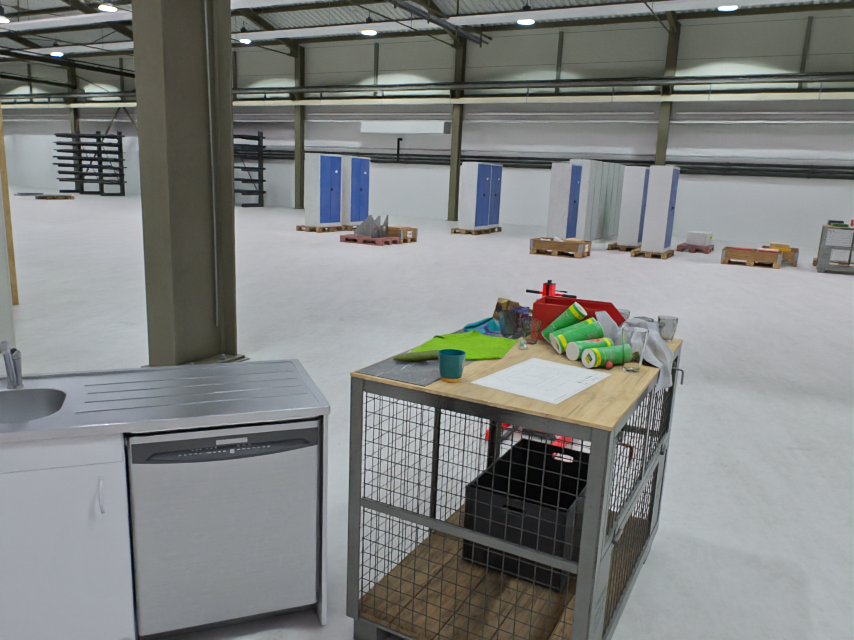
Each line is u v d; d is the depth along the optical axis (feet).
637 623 8.299
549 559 6.319
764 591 9.086
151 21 15.442
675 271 43.742
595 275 40.037
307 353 19.941
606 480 5.966
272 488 7.357
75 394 7.400
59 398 7.526
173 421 6.731
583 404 6.381
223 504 7.193
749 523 10.932
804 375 20.027
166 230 16.372
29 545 6.525
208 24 17.038
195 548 7.186
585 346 7.926
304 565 7.703
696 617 8.468
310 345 20.876
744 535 10.543
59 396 7.526
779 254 47.627
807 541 10.448
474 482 8.600
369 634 7.646
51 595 6.703
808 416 16.340
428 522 6.908
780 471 13.032
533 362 7.773
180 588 7.222
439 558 8.717
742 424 15.566
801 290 37.720
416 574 8.343
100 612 6.920
